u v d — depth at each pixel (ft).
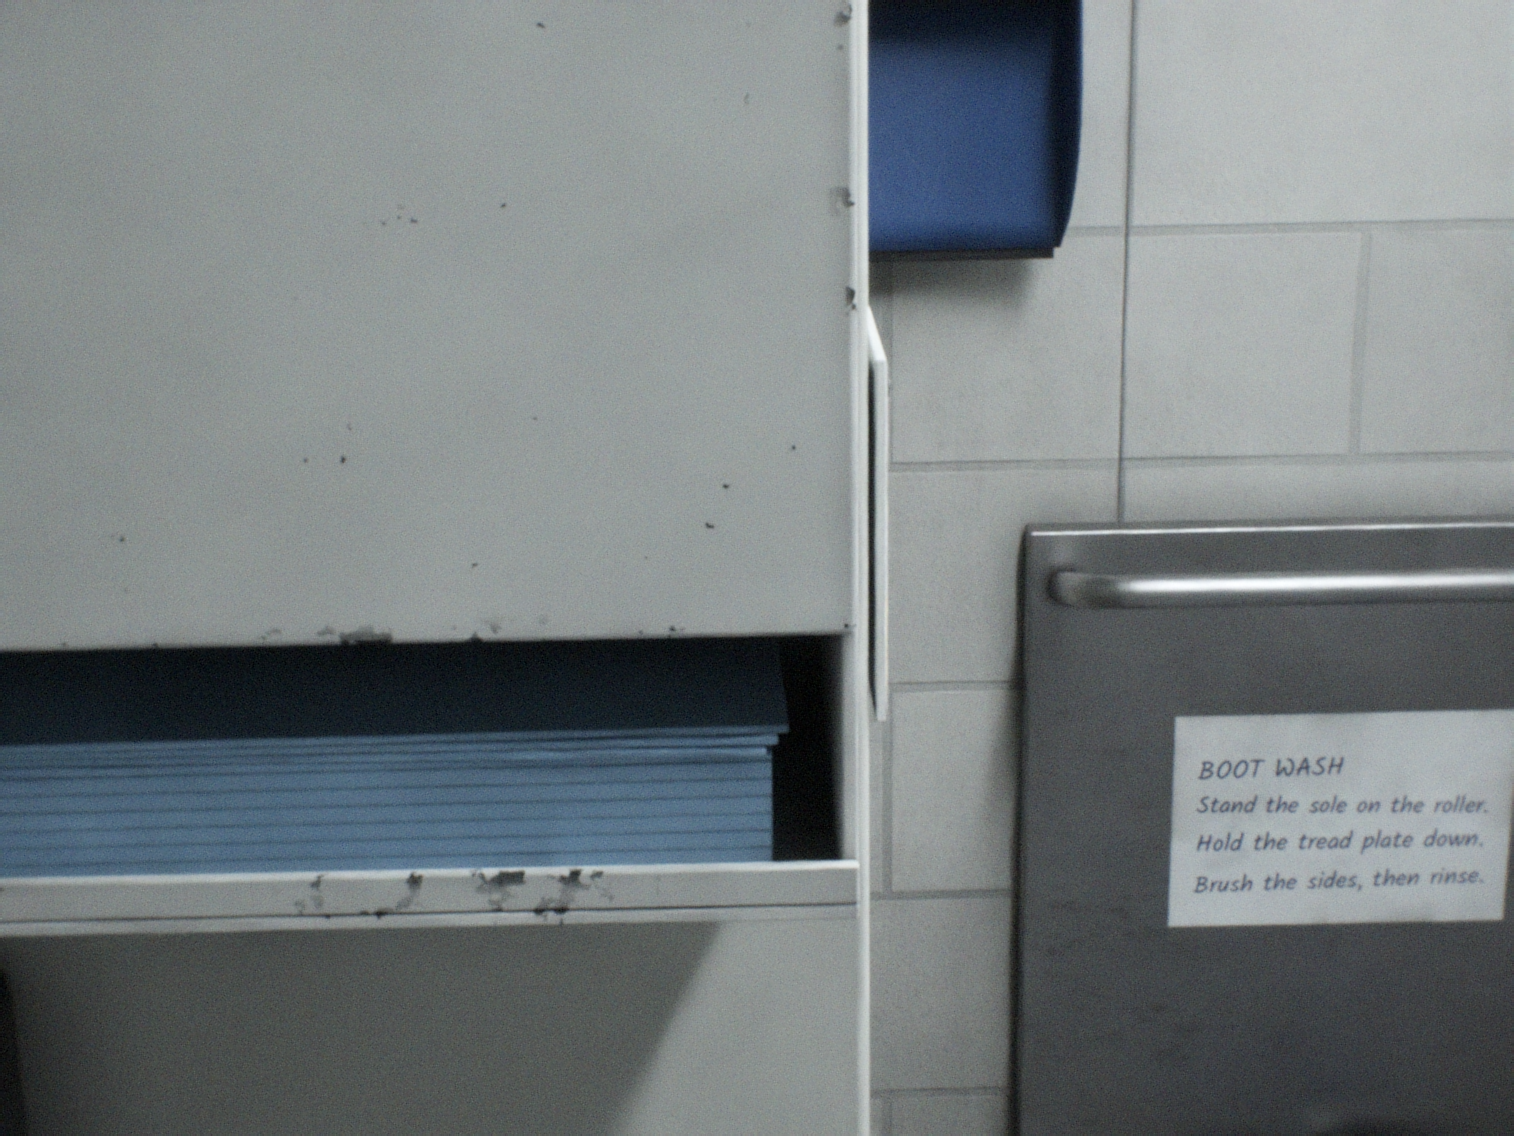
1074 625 7.024
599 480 1.801
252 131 1.724
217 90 1.715
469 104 1.721
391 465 1.795
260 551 1.813
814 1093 2.417
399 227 1.745
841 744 1.881
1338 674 7.081
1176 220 6.797
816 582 1.827
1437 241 6.826
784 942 2.369
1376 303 6.874
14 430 1.783
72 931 1.899
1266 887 7.270
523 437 1.791
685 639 2.131
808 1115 2.424
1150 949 7.324
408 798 1.937
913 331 6.875
